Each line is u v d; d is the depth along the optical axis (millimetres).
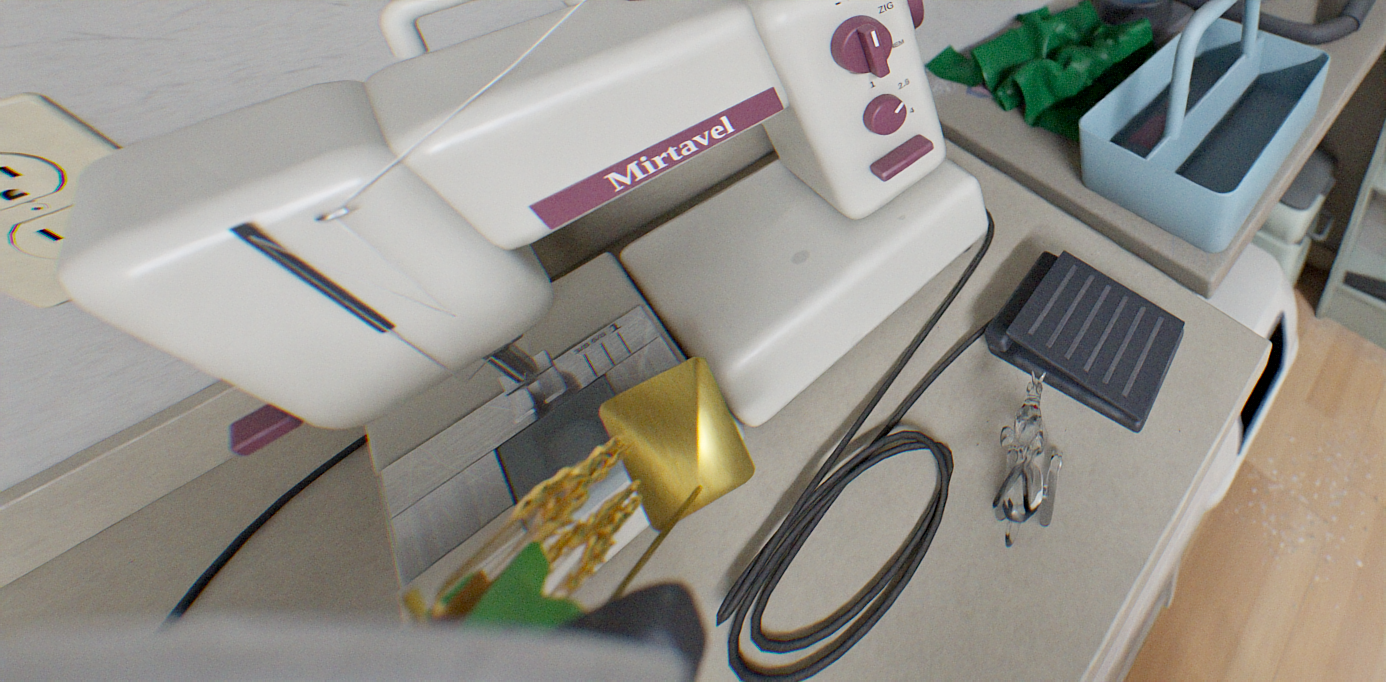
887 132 403
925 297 477
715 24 315
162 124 330
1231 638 967
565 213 286
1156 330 420
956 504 359
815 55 350
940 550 340
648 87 296
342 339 236
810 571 333
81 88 306
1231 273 1050
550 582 304
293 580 333
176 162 222
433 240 248
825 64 358
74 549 346
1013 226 536
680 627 130
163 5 317
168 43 322
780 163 493
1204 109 596
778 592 326
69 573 337
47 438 336
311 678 58
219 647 58
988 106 715
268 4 344
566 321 375
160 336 202
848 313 410
